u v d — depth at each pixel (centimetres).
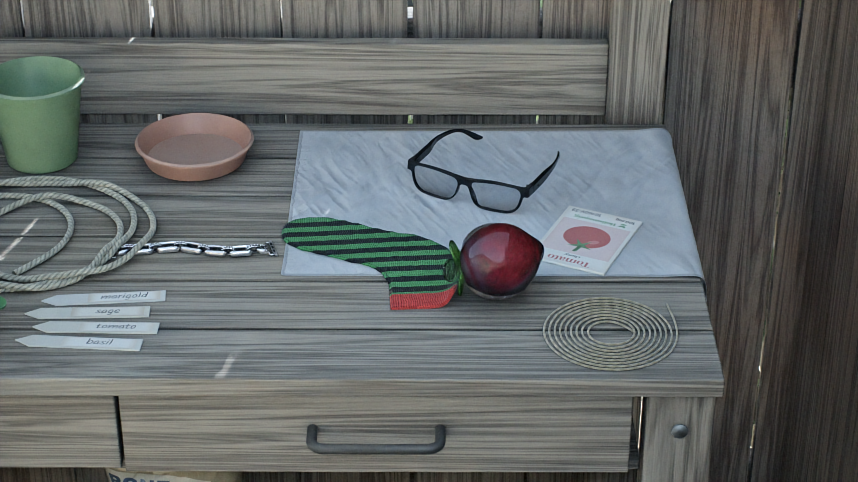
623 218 195.7
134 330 177.6
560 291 184.1
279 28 218.4
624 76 212.9
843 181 213.2
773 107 223.8
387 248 190.3
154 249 190.5
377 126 214.8
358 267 187.8
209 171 202.5
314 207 198.3
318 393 171.8
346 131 213.5
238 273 186.9
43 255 188.5
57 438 177.2
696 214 231.2
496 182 196.0
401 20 218.1
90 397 174.8
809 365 232.1
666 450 177.3
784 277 235.7
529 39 213.9
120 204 198.9
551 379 171.1
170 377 171.2
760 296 237.2
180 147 209.3
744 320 239.1
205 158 207.1
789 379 243.6
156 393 171.8
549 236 192.5
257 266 188.1
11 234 193.5
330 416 175.6
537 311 181.0
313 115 224.3
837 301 216.2
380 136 212.5
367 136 212.5
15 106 199.2
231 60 213.7
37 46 212.8
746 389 244.5
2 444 177.6
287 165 206.6
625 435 176.7
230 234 193.5
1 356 174.0
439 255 189.2
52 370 172.1
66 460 178.5
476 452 177.7
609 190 201.7
